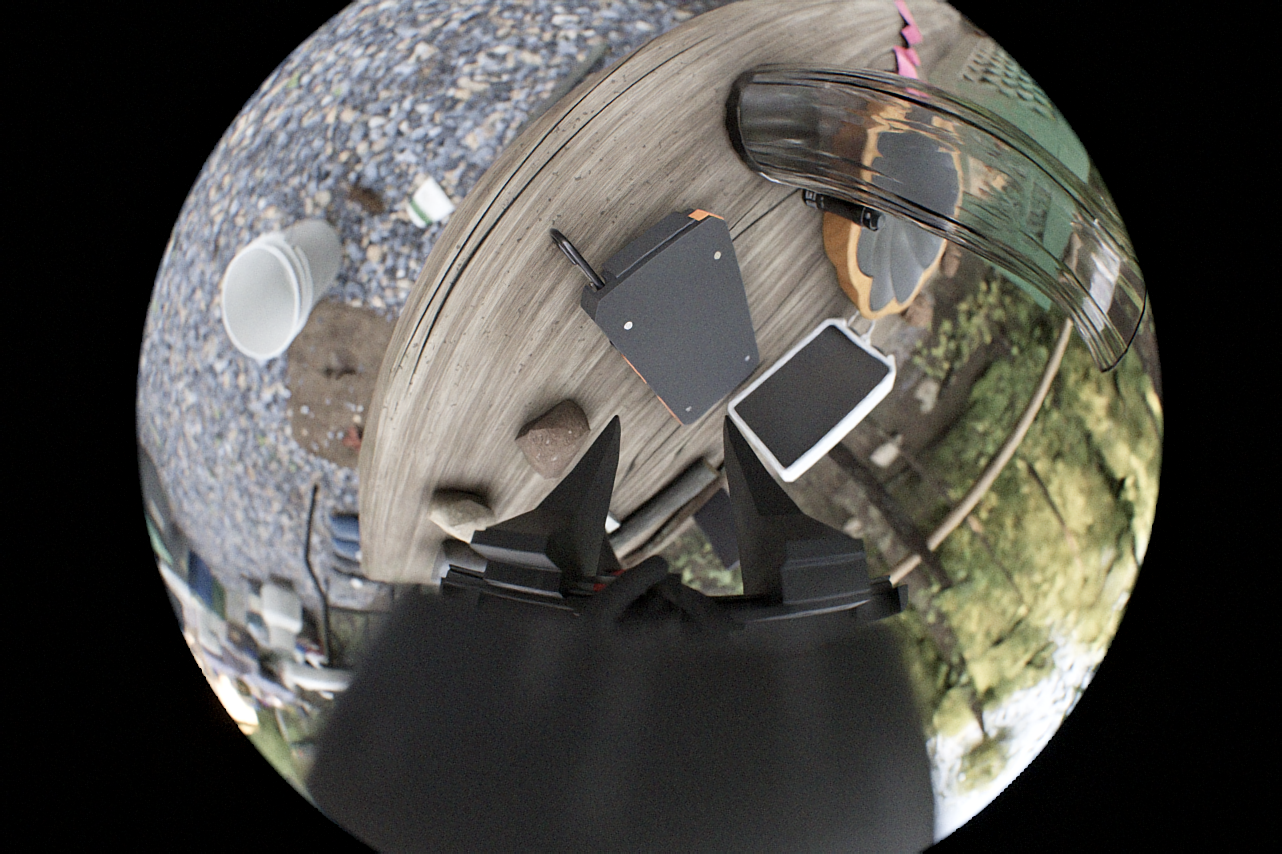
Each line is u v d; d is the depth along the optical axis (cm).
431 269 11.7
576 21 28.0
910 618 363.7
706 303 16.6
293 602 78.8
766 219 17.3
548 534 8.6
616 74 8.3
